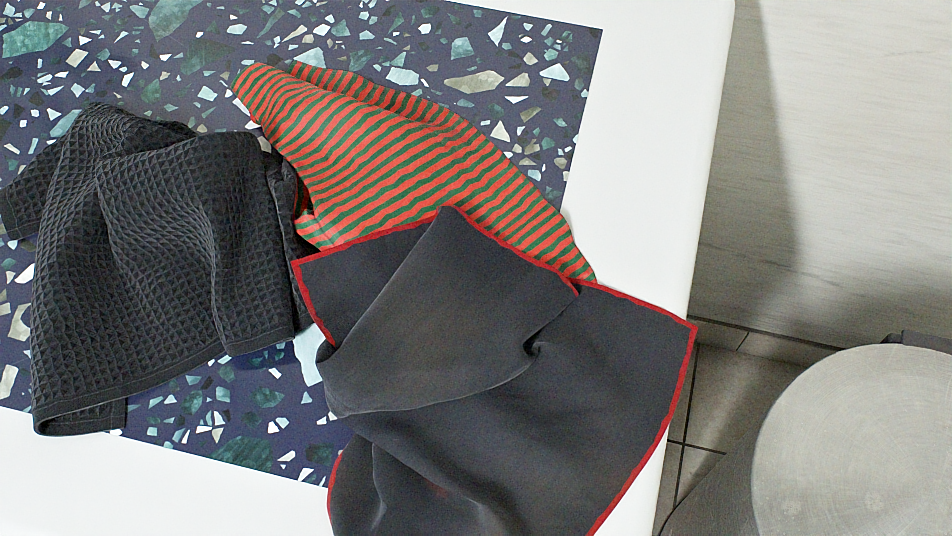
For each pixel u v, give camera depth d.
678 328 0.581
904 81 0.861
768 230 1.147
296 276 0.570
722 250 1.219
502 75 0.668
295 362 0.572
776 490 0.807
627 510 0.530
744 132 0.986
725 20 0.693
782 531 0.792
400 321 0.545
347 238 0.576
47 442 0.552
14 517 0.532
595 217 0.616
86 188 0.599
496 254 0.587
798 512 0.794
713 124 0.654
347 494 0.528
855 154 0.974
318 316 0.559
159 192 0.566
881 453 0.811
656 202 0.621
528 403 0.553
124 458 0.547
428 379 0.529
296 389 0.564
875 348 0.870
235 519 0.530
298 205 0.597
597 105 0.657
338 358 0.514
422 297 0.557
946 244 1.080
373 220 0.583
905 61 0.838
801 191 1.057
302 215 0.575
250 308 0.565
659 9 0.696
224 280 0.564
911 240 1.090
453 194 0.610
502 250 0.589
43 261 0.571
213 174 0.563
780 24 0.835
